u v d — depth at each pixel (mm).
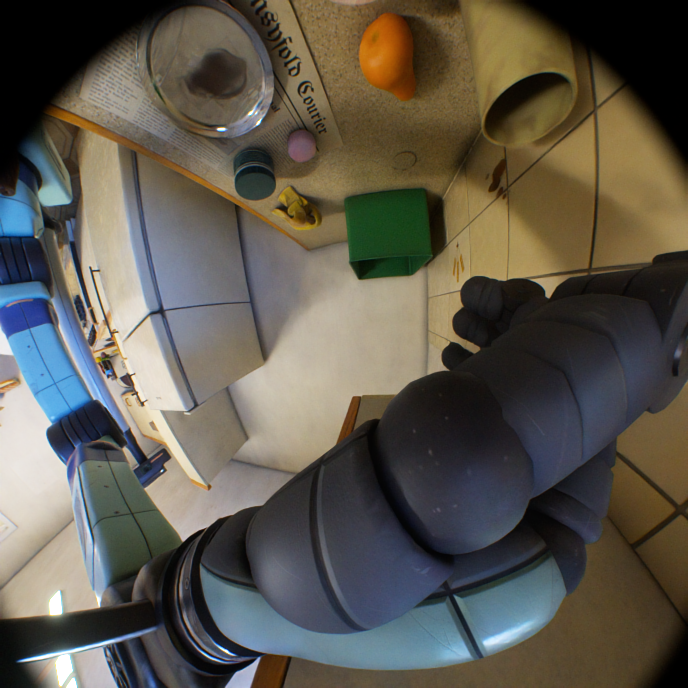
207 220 493
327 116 128
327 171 254
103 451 106
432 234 501
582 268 77
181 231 400
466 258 315
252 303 910
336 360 979
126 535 59
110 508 65
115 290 347
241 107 85
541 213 100
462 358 73
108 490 75
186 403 537
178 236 396
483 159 148
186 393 537
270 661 52
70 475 71
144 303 348
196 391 583
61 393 96
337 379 1032
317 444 1318
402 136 166
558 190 69
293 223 371
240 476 1559
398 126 147
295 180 265
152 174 223
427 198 354
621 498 51
